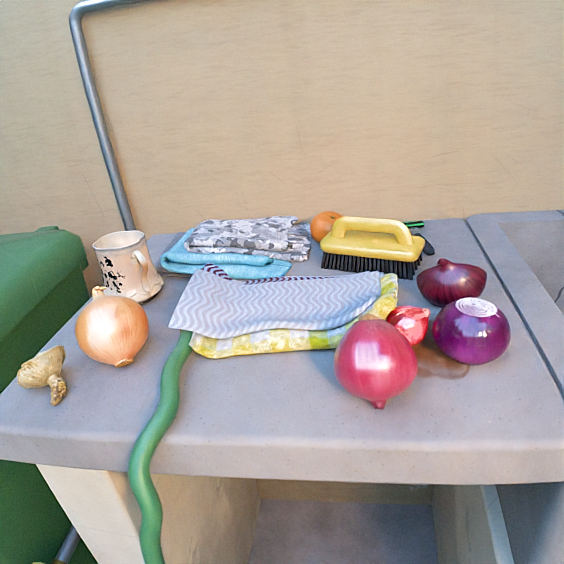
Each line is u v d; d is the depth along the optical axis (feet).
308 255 2.424
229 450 1.365
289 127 2.556
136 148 2.731
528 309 1.747
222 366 1.658
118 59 2.494
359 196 2.696
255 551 3.755
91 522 1.923
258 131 2.589
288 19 2.297
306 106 2.491
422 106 2.416
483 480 1.293
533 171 2.500
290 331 1.676
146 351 1.796
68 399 1.588
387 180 2.629
